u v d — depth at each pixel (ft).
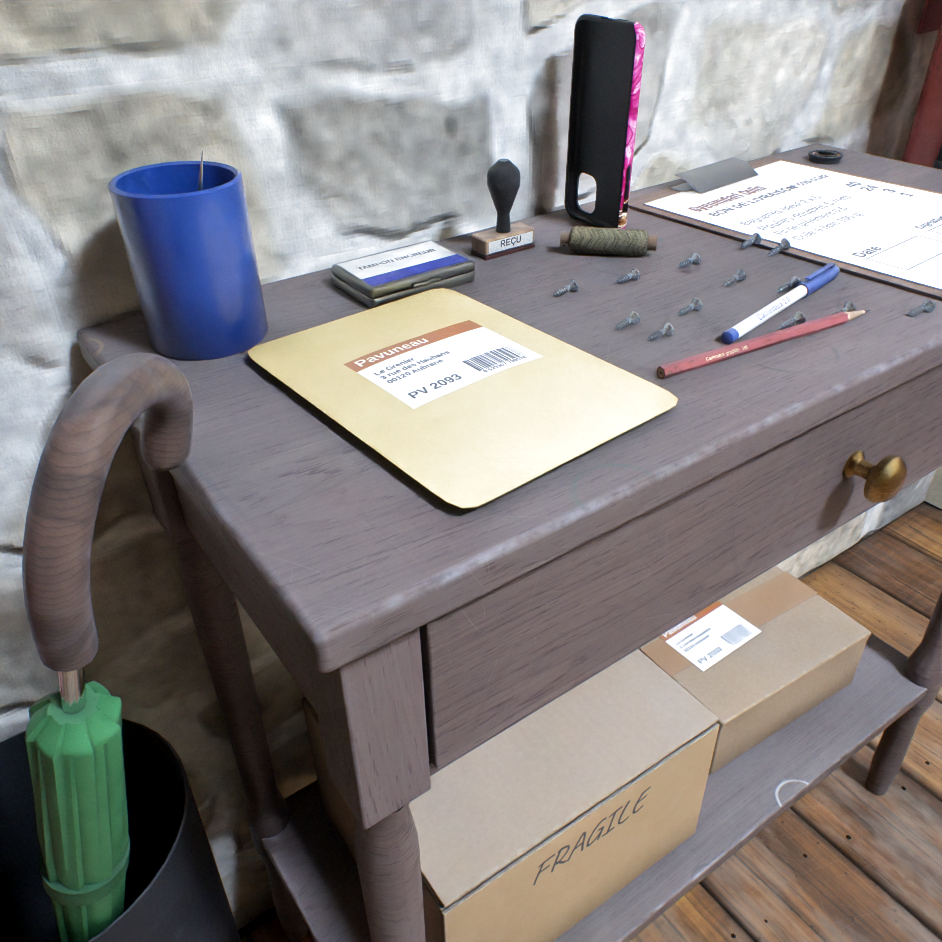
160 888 1.866
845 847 3.562
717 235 2.288
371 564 1.187
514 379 1.545
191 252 1.588
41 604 1.112
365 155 2.094
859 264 2.059
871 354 1.696
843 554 5.105
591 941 2.542
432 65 2.098
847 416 1.749
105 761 1.392
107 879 1.644
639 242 2.123
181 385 1.251
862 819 3.667
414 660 1.283
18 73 1.611
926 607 4.722
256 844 2.873
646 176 2.687
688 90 2.645
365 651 1.136
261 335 1.778
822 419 1.605
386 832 1.509
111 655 2.346
